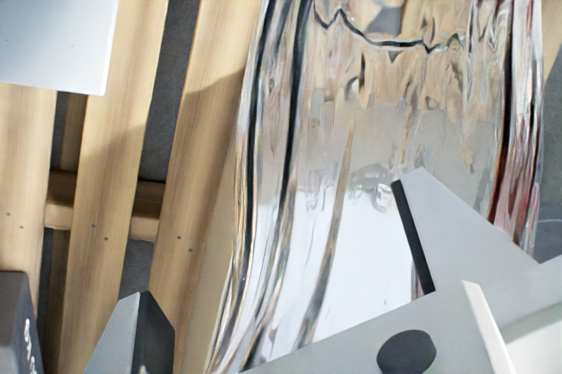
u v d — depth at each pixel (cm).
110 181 167.7
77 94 172.3
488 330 10.3
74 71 69.3
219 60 155.5
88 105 158.7
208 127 162.6
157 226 176.8
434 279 14.3
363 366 10.7
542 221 191.4
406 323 10.9
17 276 176.4
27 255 176.2
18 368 166.6
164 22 151.2
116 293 182.6
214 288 158.5
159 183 184.2
